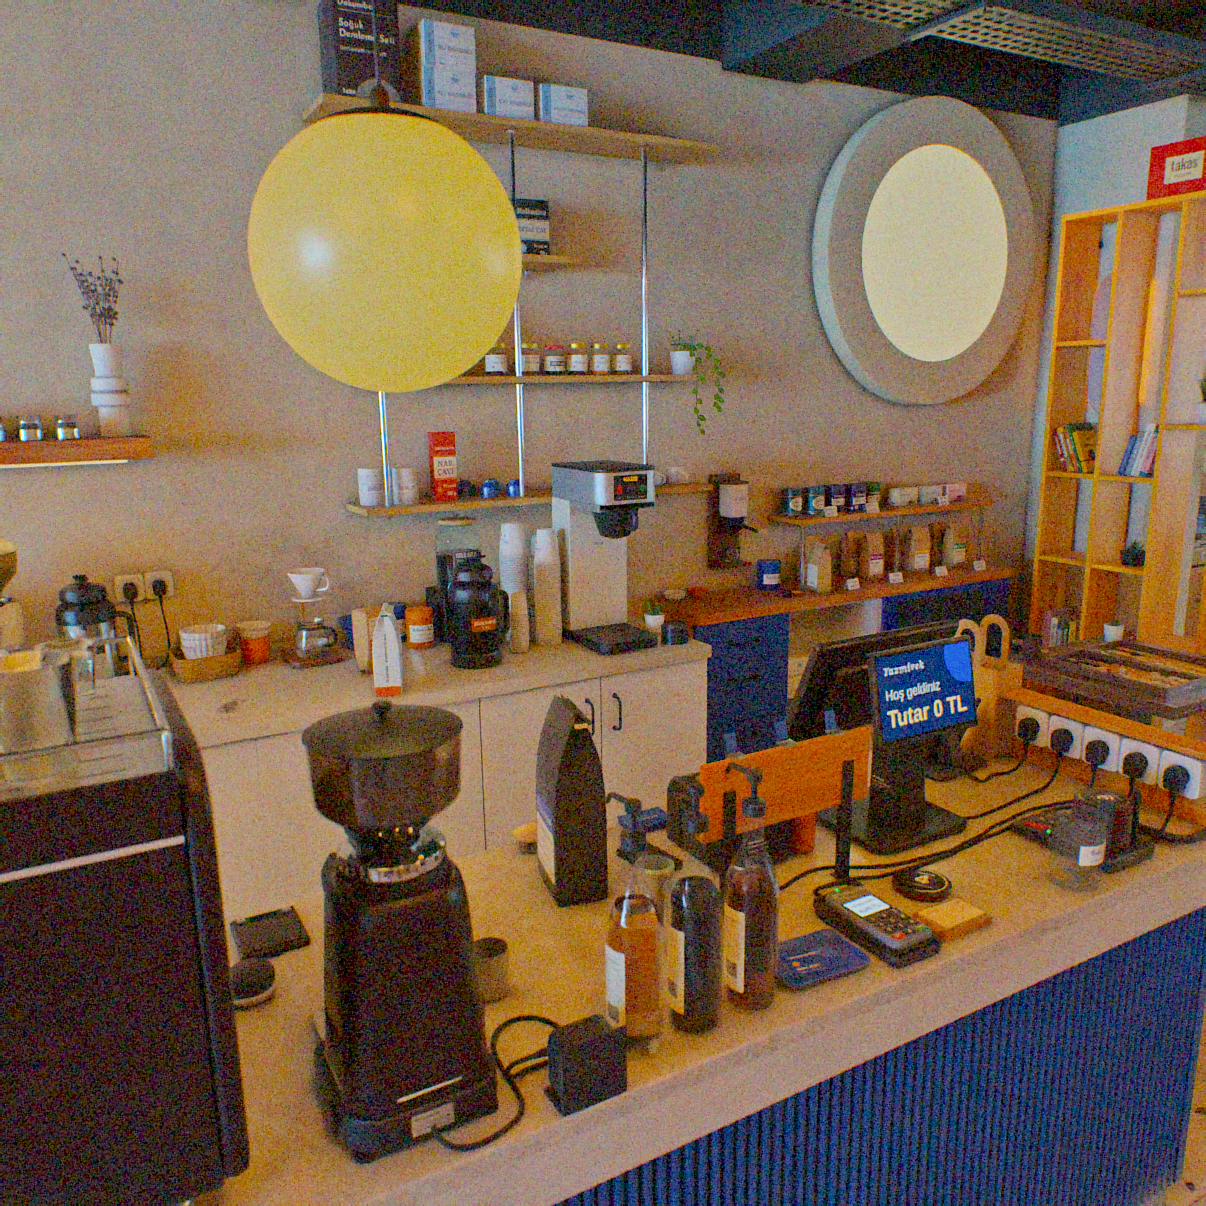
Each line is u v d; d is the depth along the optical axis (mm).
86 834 859
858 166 3988
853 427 4375
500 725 2965
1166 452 4150
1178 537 4306
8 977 849
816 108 3970
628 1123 1213
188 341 2997
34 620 2929
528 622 3240
